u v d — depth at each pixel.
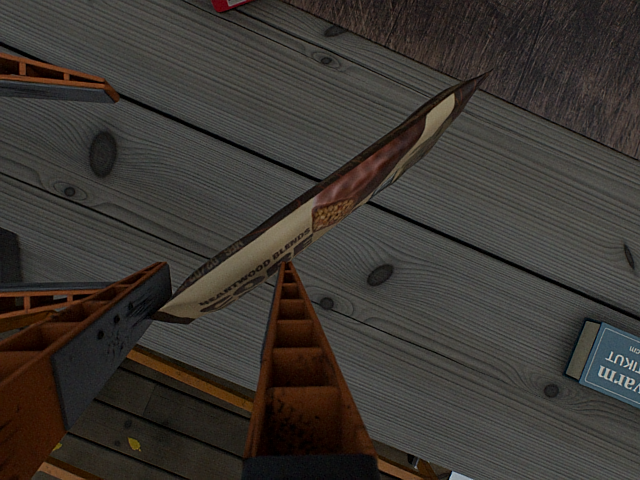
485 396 0.357
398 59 0.358
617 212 0.366
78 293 0.148
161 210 0.345
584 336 0.354
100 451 1.109
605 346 0.340
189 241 0.346
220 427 1.126
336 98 0.355
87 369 0.095
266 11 0.353
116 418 1.112
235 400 0.930
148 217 0.344
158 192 0.345
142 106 0.367
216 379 1.129
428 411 0.354
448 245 0.357
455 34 0.358
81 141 0.342
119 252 0.342
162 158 0.346
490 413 0.356
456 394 0.355
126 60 0.346
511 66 0.360
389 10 0.355
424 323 0.355
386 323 0.353
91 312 0.111
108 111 0.344
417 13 0.357
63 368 0.086
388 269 0.354
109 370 0.106
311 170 0.352
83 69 0.344
